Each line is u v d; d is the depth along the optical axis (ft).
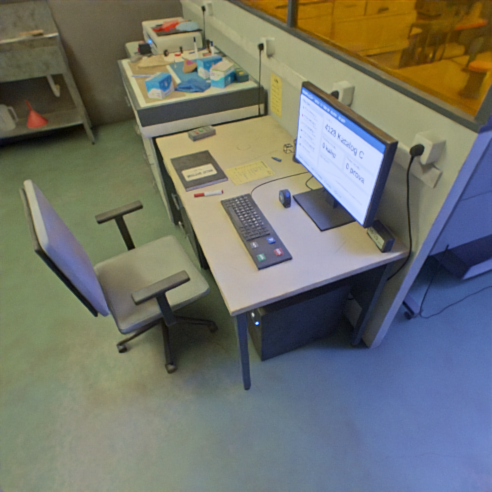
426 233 3.774
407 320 6.202
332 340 5.972
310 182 5.035
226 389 5.433
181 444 4.900
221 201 4.702
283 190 4.548
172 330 6.221
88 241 7.968
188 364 5.750
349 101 4.282
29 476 4.685
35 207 3.594
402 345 5.862
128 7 10.221
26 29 9.686
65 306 6.680
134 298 3.986
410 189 3.802
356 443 4.835
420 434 4.889
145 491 4.520
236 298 3.605
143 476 4.640
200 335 6.129
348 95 4.215
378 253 3.990
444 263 6.547
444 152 3.241
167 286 4.094
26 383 5.612
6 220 8.619
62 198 9.198
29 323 6.431
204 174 5.173
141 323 4.618
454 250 6.826
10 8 9.267
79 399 5.400
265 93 6.705
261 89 6.425
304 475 4.587
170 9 10.638
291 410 5.177
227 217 4.539
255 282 3.748
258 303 3.577
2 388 5.567
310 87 3.969
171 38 8.334
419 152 3.248
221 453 4.803
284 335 5.295
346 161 3.709
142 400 5.356
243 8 6.454
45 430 5.094
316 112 3.984
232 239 4.239
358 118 3.366
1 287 7.076
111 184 9.585
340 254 3.999
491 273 6.897
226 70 6.229
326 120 3.837
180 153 5.754
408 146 3.641
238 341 4.214
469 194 3.800
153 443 4.921
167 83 6.125
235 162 5.494
